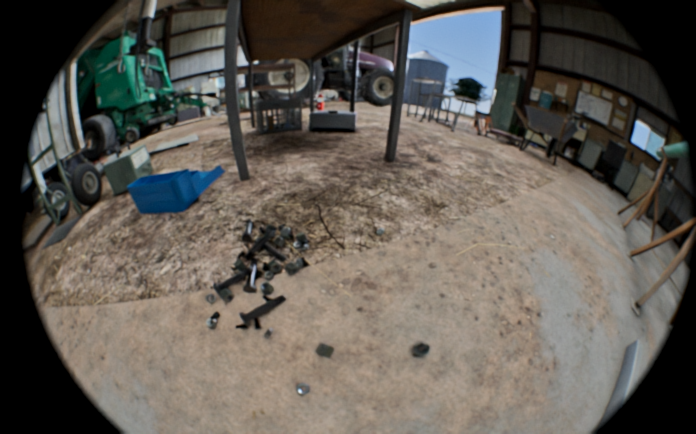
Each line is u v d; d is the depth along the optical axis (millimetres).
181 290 245
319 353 201
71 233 226
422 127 1998
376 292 297
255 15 408
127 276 224
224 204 485
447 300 283
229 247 353
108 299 159
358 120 2038
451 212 516
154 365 116
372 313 264
